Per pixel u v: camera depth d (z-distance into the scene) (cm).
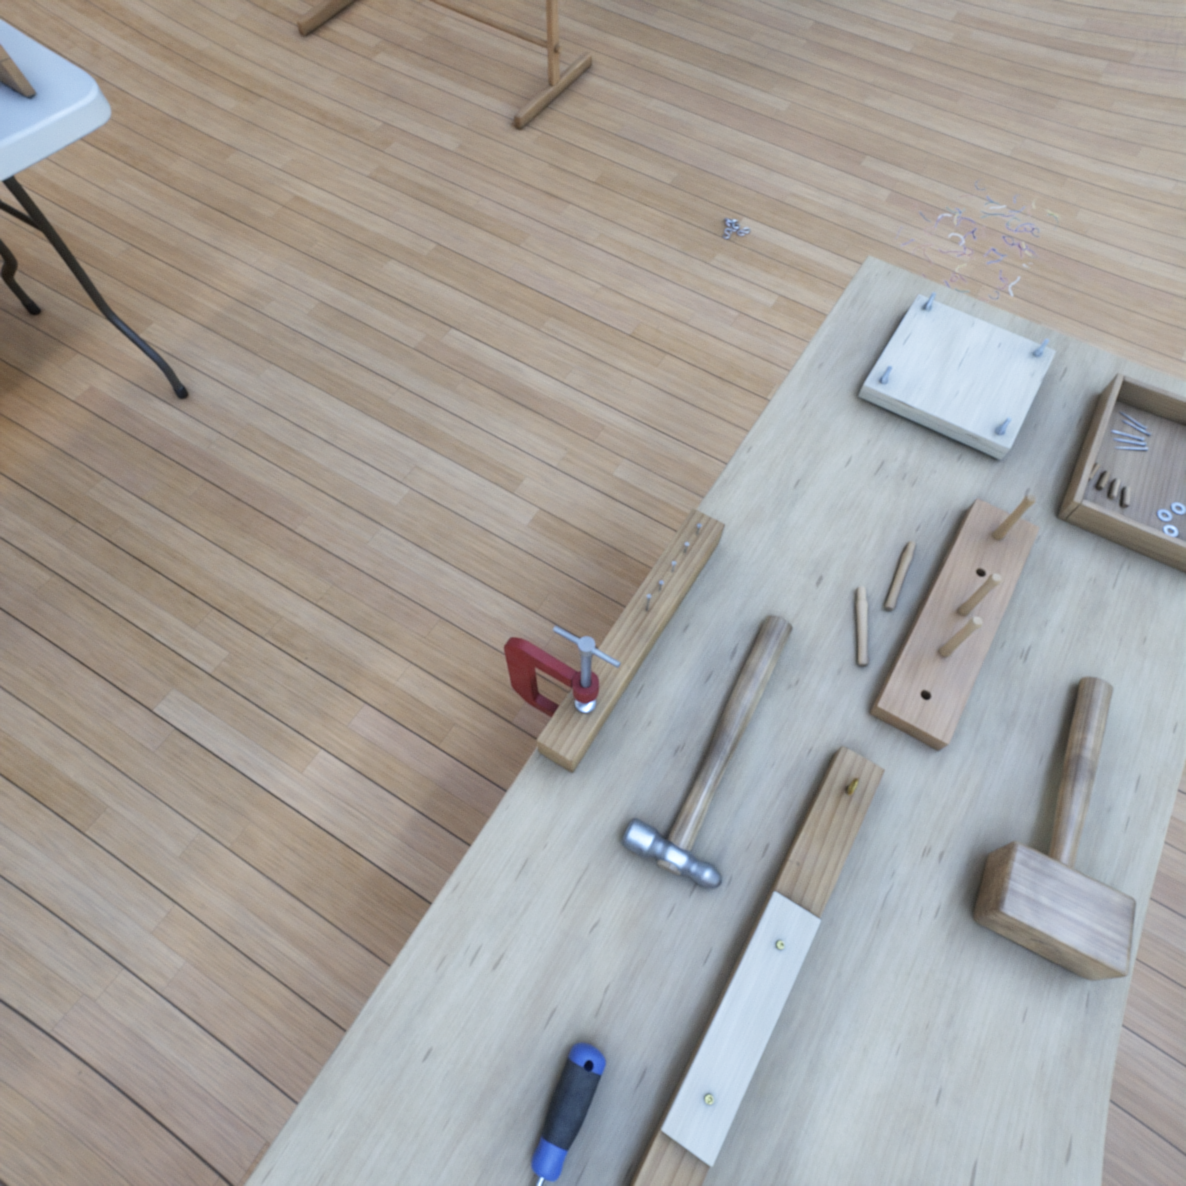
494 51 294.6
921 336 110.7
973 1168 69.5
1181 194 265.6
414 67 288.4
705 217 255.6
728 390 222.5
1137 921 79.1
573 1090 68.4
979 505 98.5
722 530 94.5
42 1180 138.5
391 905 157.6
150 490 201.0
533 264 243.3
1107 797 84.7
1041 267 249.2
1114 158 274.3
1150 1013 153.5
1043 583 96.6
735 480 102.5
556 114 278.2
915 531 99.6
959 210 260.8
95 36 285.3
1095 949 72.1
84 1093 142.8
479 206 254.7
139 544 193.7
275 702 176.2
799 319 235.9
